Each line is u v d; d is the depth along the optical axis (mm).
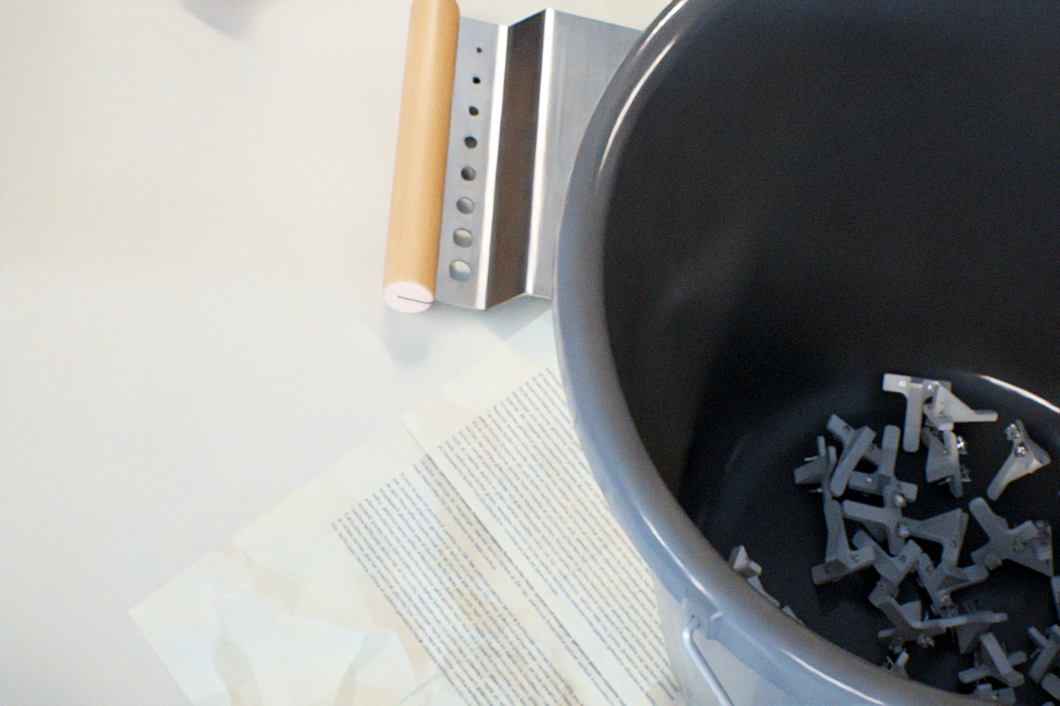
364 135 1412
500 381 1344
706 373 1270
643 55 1126
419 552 1300
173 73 1429
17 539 1302
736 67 1171
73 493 1314
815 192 1251
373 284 1370
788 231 1258
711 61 1155
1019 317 1311
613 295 1113
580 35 1423
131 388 1341
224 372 1345
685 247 1204
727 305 1258
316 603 1287
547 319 1360
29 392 1339
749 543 1297
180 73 1429
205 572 1294
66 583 1291
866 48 1205
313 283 1370
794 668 1003
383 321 1360
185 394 1339
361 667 1272
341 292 1367
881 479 1295
